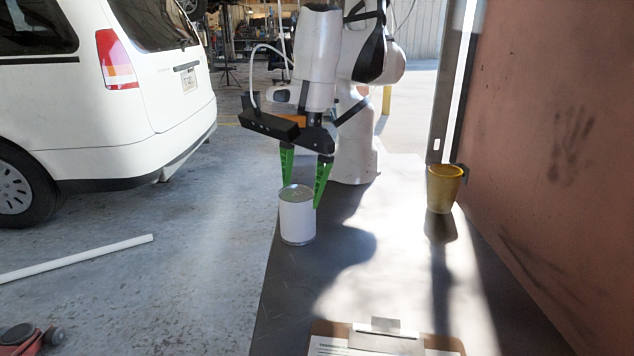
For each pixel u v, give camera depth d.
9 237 2.340
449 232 0.776
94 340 1.565
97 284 1.905
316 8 0.572
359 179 1.009
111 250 2.154
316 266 0.670
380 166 1.142
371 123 0.967
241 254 2.146
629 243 0.559
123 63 2.073
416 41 13.947
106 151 2.162
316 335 0.516
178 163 2.737
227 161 3.627
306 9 0.578
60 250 2.199
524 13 0.834
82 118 2.068
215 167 3.475
